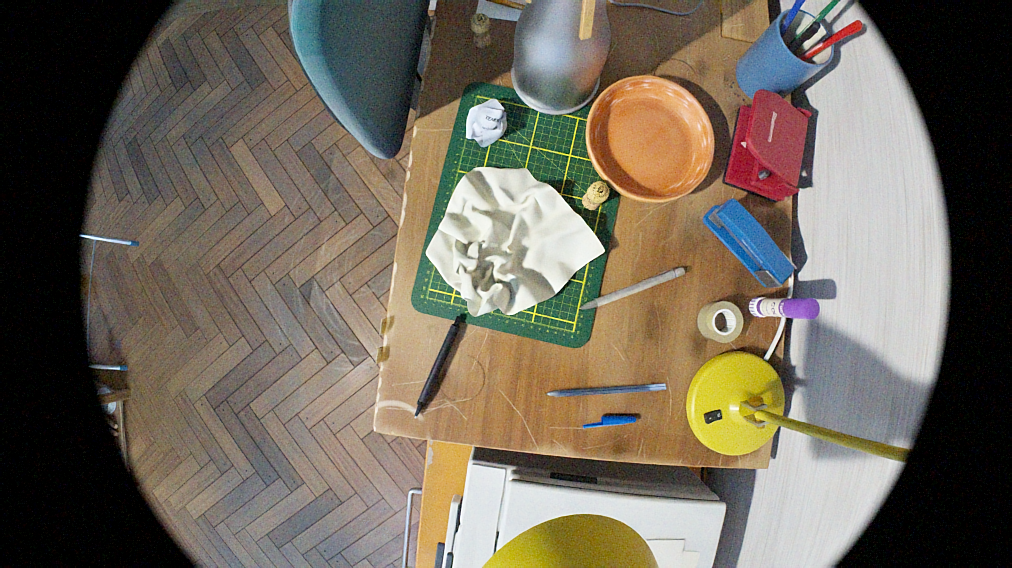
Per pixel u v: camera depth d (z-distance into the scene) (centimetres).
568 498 43.2
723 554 51.9
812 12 44.3
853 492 31.9
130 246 120.7
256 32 126.3
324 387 117.3
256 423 116.5
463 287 41.8
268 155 122.8
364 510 114.5
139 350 118.1
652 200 43.1
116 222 121.4
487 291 41.4
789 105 40.9
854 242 37.6
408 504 62.4
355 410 116.8
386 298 119.3
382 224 121.0
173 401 116.8
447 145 46.8
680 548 42.4
